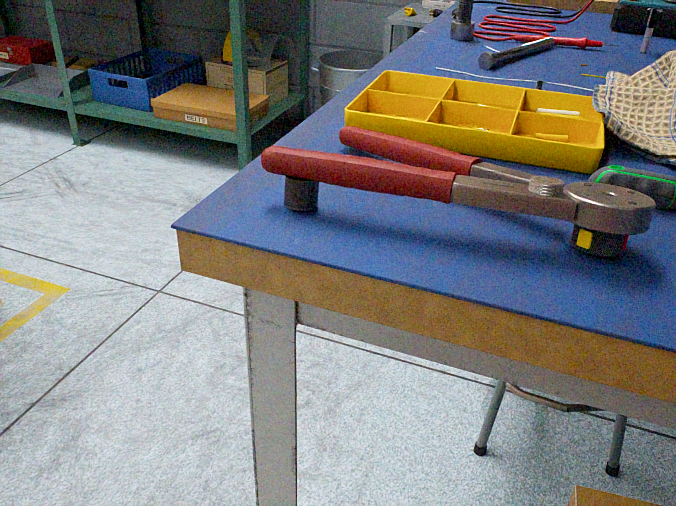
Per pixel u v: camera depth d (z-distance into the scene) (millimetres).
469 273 349
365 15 2647
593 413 1507
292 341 438
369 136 464
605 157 494
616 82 620
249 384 479
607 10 970
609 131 524
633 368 316
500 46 781
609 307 327
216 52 3000
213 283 1912
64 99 2732
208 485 1303
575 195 350
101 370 1580
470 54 744
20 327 1710
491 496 1302
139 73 2944
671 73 534
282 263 369
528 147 468
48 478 1305
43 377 1552
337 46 2762
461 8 783
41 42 3168
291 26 2794
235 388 1541
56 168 2559
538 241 381
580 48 784
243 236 376
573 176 462
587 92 634
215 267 391
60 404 1479
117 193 2391
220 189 427
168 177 2521
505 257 365
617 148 511
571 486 1329
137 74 2933
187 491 1289
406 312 353
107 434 1408
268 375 466
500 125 529
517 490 1316
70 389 1521
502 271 352
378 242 374
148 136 2874
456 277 346
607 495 1077
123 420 1444
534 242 380
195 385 1545
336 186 436
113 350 1644
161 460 1353
